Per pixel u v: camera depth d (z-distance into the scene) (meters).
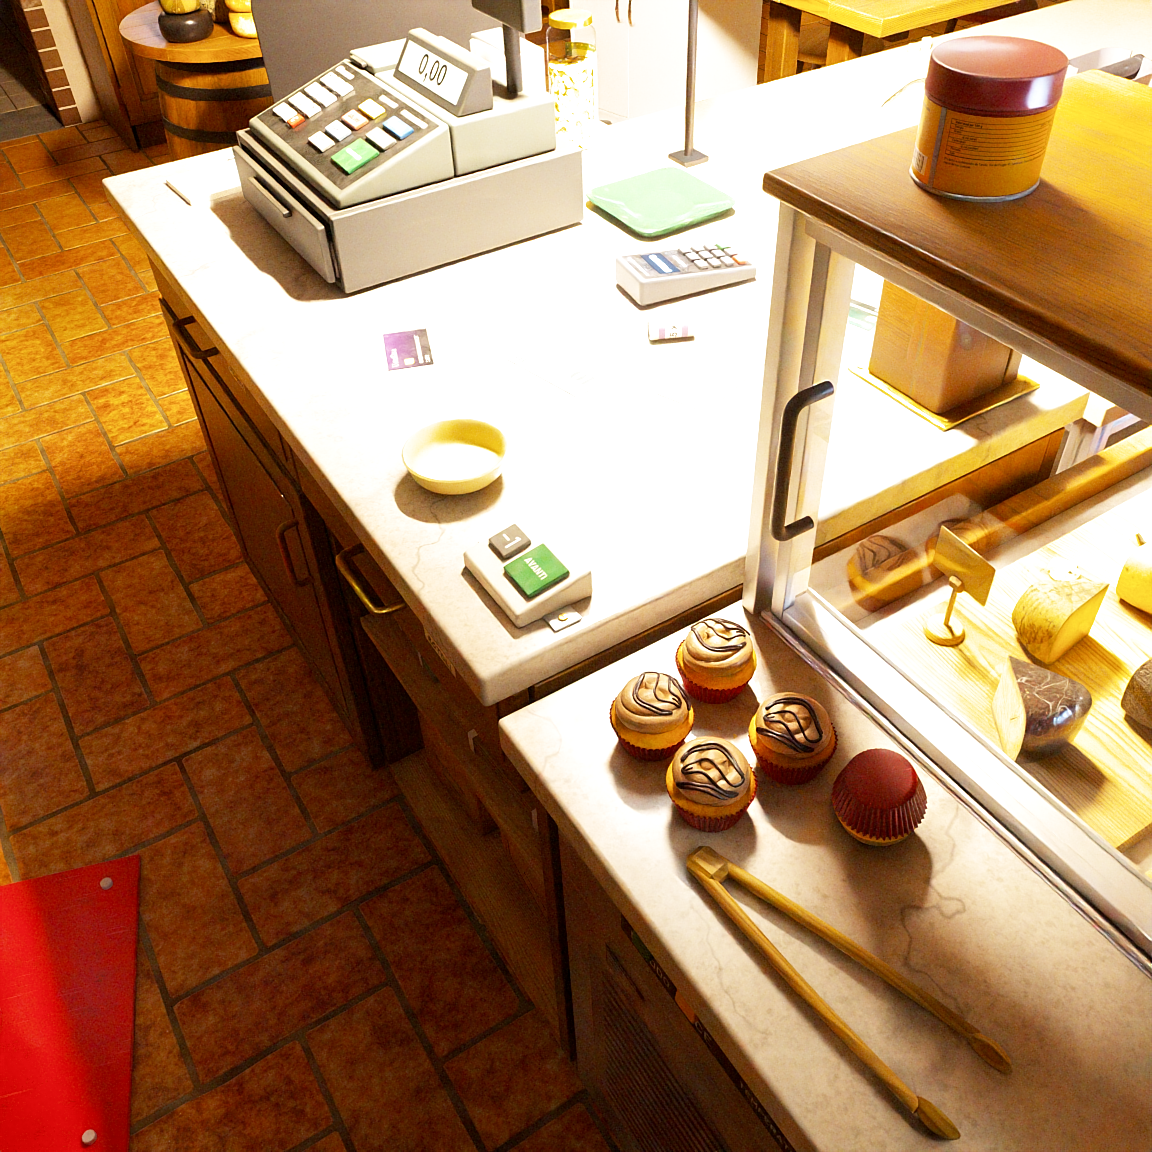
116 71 4.007
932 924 0.765
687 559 1.011
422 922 1.759
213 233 1.558
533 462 1.130
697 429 1.162
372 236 1.371
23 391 2.979
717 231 1.507
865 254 0.699
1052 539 1.177
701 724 0.904
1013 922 0.764
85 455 2.747
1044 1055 0.696
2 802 1.963
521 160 1.442
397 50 1.552
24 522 2.557
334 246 1.361
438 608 0.974
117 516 2.560
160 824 1.916
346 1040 1.620
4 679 2.187
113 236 3.680
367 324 1.352
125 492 2.628
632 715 0.847
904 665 1.027
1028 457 1.202
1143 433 1.262
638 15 3.862
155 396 2.938
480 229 1.450
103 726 2.089
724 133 2.277
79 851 1.881
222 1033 1.635
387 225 1.374
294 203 1.400
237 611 2.309
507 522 1.059
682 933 0.766
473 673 0.921
